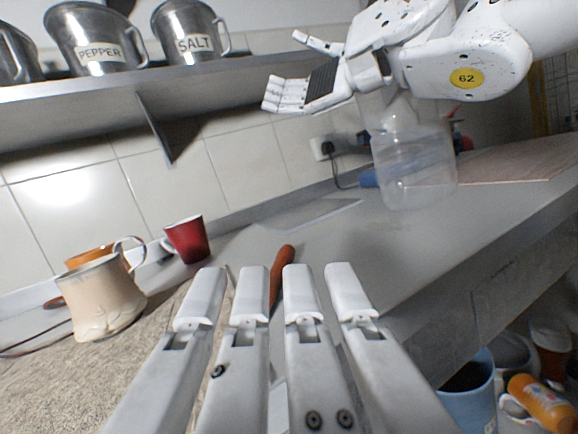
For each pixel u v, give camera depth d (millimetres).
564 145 475
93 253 401
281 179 807
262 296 83
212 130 714
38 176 568
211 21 533
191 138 693
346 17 873
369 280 229
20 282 565
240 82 570
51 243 583
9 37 396
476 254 223
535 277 328
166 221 678
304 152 835
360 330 68
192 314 76
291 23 793
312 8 819
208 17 525
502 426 601
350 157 910
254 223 741
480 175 456
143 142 647
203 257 500
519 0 172
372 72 291
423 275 210
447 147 744
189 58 509
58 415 178
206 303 80
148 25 638
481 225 266
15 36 432
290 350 62
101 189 616
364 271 249
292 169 820
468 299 272
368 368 56
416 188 524
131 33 503
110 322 265
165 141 665
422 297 197
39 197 571
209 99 612
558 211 280
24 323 462
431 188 485
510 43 177
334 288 88
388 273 231
